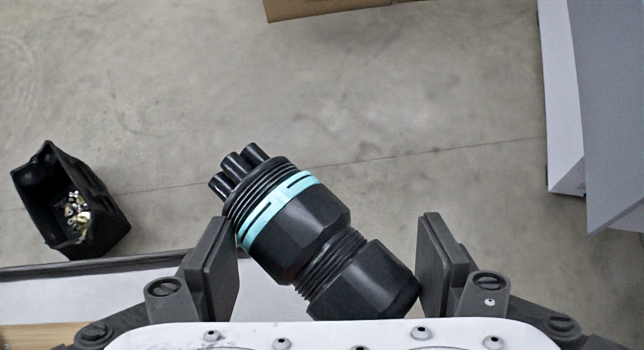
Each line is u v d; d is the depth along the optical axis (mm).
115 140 1542
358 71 1579
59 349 100
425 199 1358
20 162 1542
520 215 1311
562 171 1190
